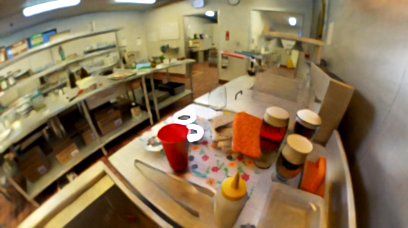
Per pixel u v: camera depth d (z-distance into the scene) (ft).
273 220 0.989
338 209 0.791
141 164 1.538
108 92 4.777
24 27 3.884
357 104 1.496
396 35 0.446
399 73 0.531
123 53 13.773
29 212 2.580
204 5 9.935
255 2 7.824
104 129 5.662
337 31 2.575
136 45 15.253
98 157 5.531
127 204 1.075
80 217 0.883
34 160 3.107
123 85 5.243
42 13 4.041
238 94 3.094
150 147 1.658
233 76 12.456
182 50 13.912
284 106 2.638
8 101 4.946
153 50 16.139
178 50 14.179
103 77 6.239
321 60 3.919
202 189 1.247
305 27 6.973
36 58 6.370
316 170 1.181
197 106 2.726
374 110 1.019
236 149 1.563
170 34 13.506
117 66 7.953
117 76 5.417
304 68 8.603
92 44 10.719
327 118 1.558
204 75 16.577
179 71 15.675
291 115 2.334
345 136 1.745
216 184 1.331
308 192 1.020
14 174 2.931
